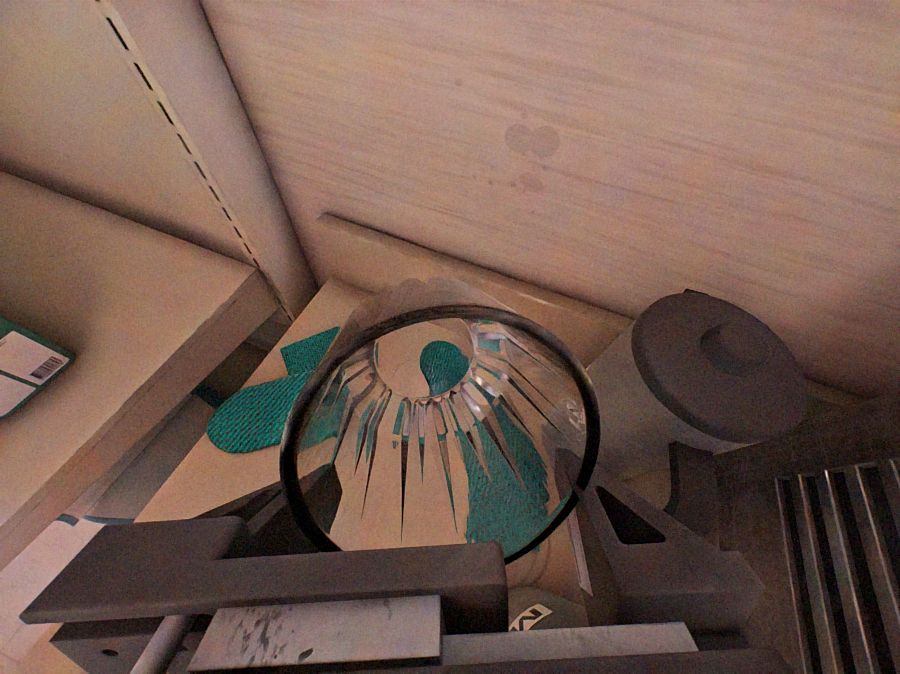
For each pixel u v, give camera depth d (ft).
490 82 0.747
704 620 0.264
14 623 2.912
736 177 0.717
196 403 1.778
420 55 0.757
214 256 1.417
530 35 0.658
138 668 0.179
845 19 0.508
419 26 0.714
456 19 0.682
